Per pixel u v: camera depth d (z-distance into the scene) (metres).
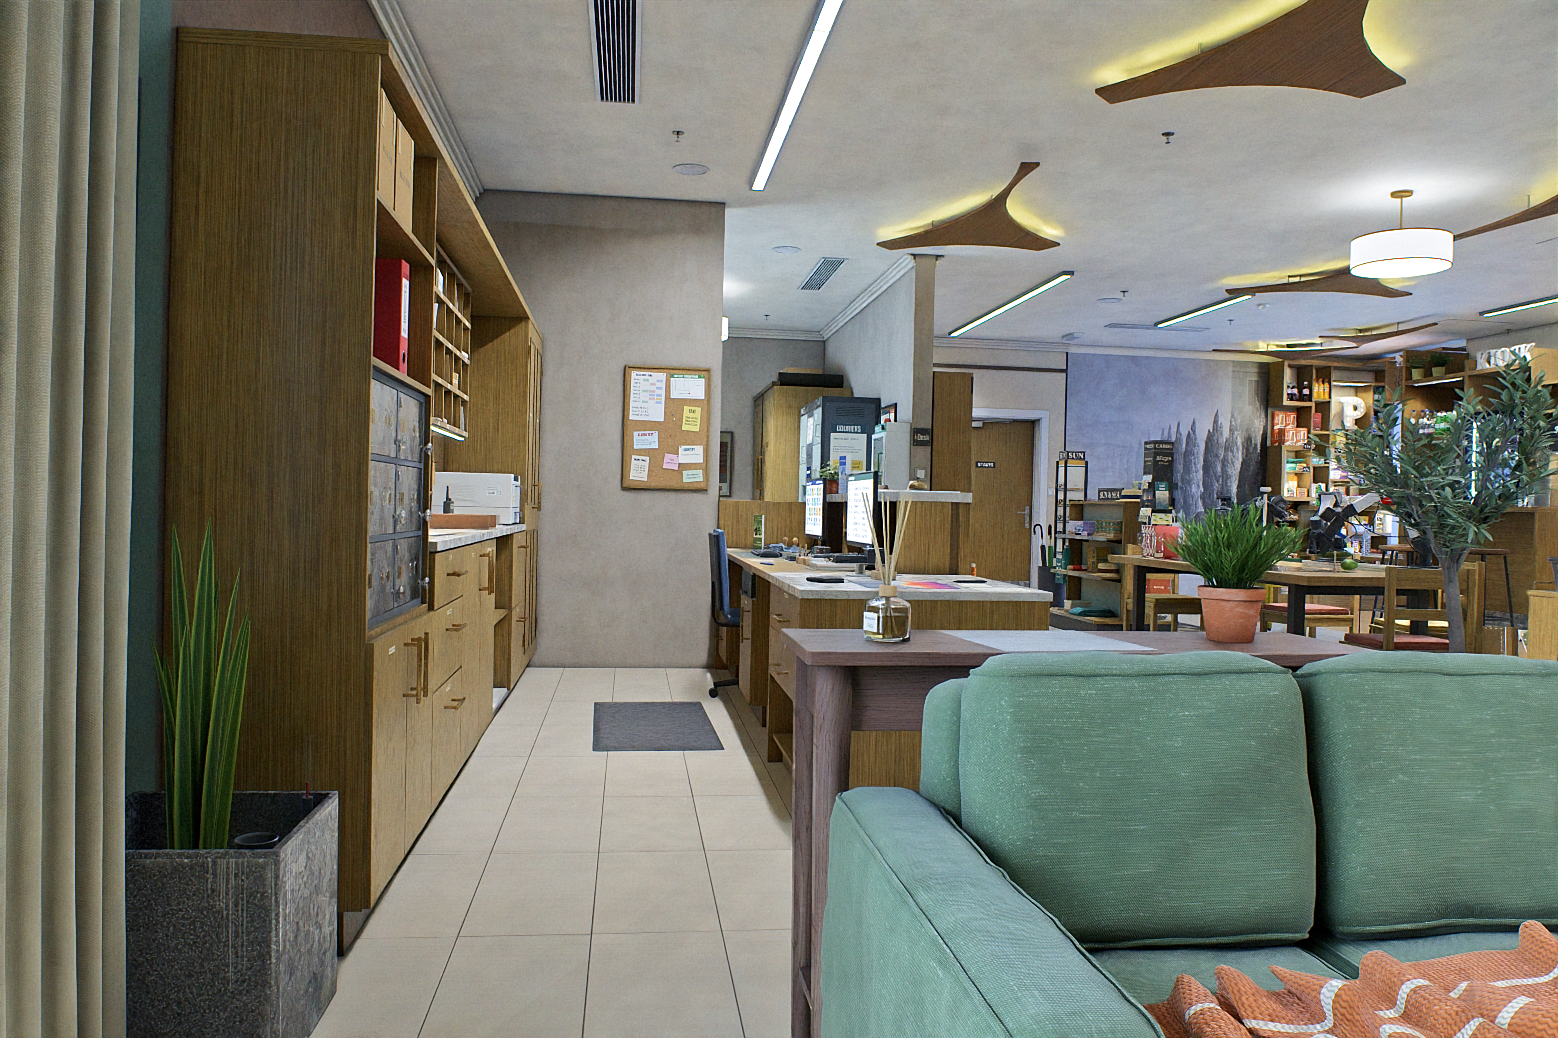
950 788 1.558
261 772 2.394
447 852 3.170
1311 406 12.353
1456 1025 1.167
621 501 6.825
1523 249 7.436
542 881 2.949
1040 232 7.411
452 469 5.815
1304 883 1.468
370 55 2.401
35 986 1.476
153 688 2.323
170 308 2.354
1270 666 1.522
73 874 1.573
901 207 6.889
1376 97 4.850
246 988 1.838
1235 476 12.552
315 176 2.390
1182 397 12.452
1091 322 10.833
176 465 2.361
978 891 1.194
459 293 4.658
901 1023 1.154
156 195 2.277
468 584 3.844
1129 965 1.374
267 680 2.393
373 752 2.436
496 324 5.833
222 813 2.064
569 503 6.783
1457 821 1.506
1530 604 6.707
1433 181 6.021
